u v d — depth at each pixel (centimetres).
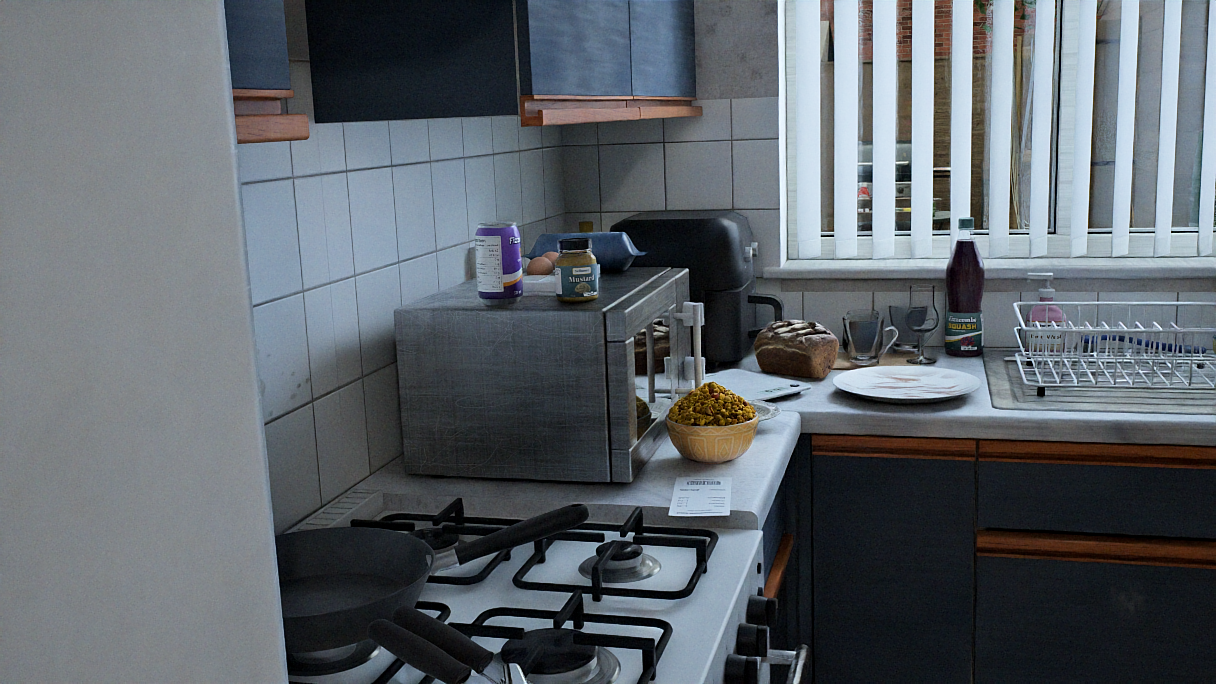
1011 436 200.0
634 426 168.6
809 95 260.1
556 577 143.8
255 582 26.3
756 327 251.9
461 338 170.0
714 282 237.8
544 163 260.4
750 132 260.9
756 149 261.2
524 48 154.1
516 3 153.2
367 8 158.4
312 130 162.9
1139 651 203.7
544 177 260.5
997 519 205.8
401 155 190.3
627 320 164.0
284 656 27.8
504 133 235.9
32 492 19.7
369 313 180.1
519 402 169.5
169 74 23.1
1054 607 206.1
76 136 20.6
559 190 271.1
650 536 144.3
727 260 237.7
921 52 251.5
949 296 247.7
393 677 119.5
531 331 167.0
